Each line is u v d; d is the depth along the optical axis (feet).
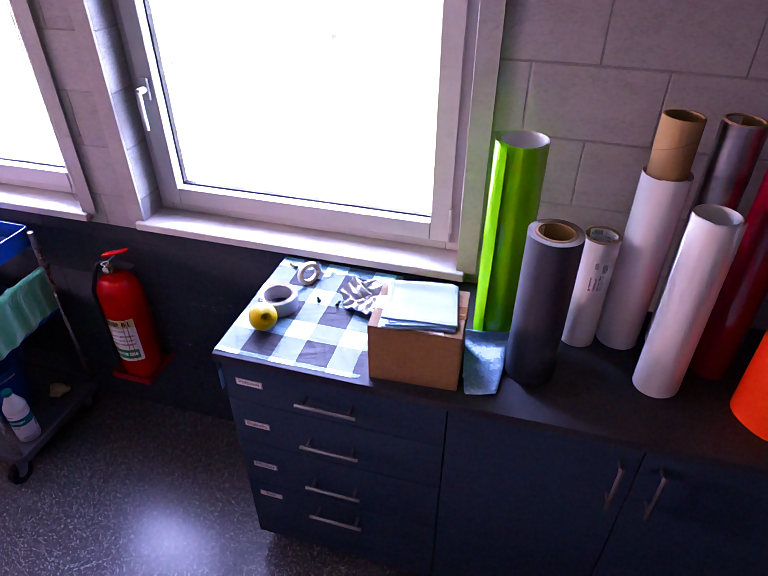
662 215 4.035
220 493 7.172
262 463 5.631
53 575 6.284
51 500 7.064
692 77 4.041
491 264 4.452
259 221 6.308
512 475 4.681
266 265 6.231
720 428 4.096
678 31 3.903
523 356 4.317
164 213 6.460
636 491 4.382
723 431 4.073
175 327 7.286
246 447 5.555
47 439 7.296
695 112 3.835
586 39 4.095
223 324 6.990
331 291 5.469
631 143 4.423
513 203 4.117
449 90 4.824
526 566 5.393
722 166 3.810
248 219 6.337
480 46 4.290
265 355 4.727
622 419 4.169
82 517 6.877
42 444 7.224
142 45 5.382
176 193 6.314
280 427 5.203
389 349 4.297
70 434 7.924
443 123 5.004
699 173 4.406
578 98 4.343
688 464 4.071
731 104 4.068
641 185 4.067
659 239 4.150
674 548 4.647
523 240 4.310
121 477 7.354
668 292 3.919
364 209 5.858
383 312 4.249
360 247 5.863
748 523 4.245
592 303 4.535
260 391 4.977
